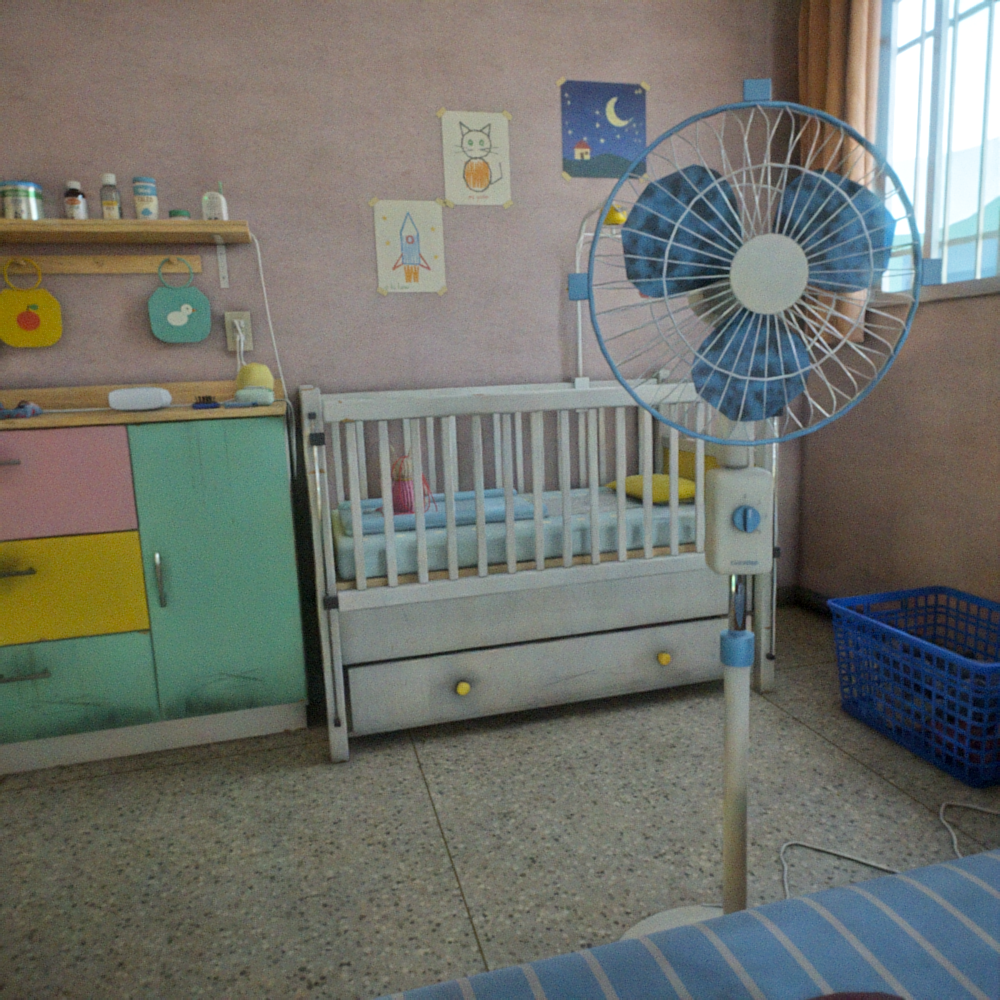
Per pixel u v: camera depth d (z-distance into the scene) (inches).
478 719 84.48
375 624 77.07
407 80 93.89
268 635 79.56
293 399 95.90
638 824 64.03
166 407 81.67
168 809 69.22
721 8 102.75
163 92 87.35
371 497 100.22
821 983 22.37
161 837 65.00
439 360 99.90
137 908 56.32
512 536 76.25
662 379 105.86
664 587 84.94
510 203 99.20
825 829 62.30
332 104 92.10
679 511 85.63
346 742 76.07
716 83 104.10
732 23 103.45
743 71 104.84
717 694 88.28
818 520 113.39
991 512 84.76
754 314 35.23
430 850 61.71
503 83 96.88
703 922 25.50
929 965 22.86
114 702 76.59
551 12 97.12
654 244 36.79
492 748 77.89
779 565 117.96
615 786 69.94
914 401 94.00
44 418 71.29
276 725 83.15
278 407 75.98
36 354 87.90
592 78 99.67
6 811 70.00
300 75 90.74
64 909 56.54
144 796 71.57
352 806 68.47
